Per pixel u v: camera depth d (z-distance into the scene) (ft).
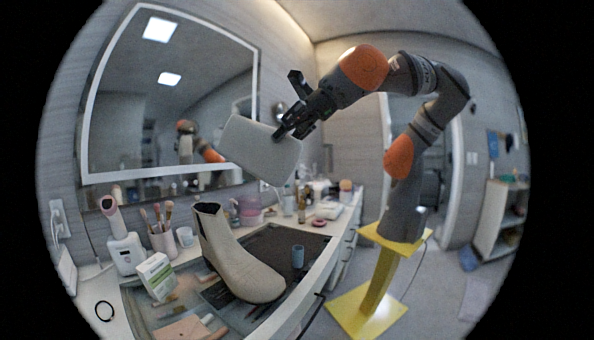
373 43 3.905
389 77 1.026
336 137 5.412
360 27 3.682
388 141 4.357
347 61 0.882
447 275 1.833
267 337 0.500
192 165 1.623
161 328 0.330
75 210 0.391
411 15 1.853
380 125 4.450
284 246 1.585
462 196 2.675
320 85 1.049
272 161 1.157
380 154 4.566
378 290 1.896
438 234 3.728
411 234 1.532
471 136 2.265
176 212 1.531
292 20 3.731
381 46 3.758
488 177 1.753
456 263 1.983
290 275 1.098
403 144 1.559
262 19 2.501
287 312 0.710
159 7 0.628
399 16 2.240
